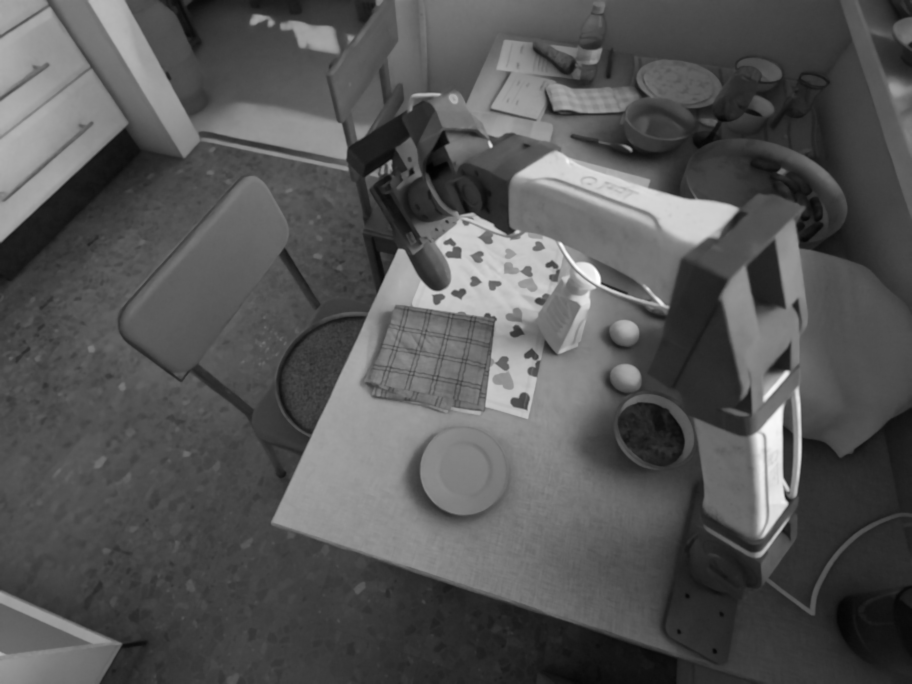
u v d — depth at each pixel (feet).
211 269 2.499
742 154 3.098
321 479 1.980
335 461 2.021
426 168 1.649
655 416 2.071
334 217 6.183
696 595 1.735
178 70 6.728
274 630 3.745
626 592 1.769
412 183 1.813
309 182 6.537
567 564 1.817
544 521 1.900
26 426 4.622
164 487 4.325
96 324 5.261
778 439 1.195
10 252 5.478
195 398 4.798
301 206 6.285
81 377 4.911
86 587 3.891
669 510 1.928
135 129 6.532
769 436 1.155
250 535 4.116
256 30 8.727
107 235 5.973
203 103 7.400
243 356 5.063
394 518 1.900
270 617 3.792
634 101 3.094
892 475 2.013
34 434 4.580
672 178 3.011
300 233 6.025
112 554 4.025
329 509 1.916
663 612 1.736
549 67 3.685
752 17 3.499
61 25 5.286
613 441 2.081
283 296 5.492
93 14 5.116
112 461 4.448
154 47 6.353
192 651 3.667
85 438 4.564
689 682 3.412
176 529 4.136
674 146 2.956
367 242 4.200
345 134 3.470
